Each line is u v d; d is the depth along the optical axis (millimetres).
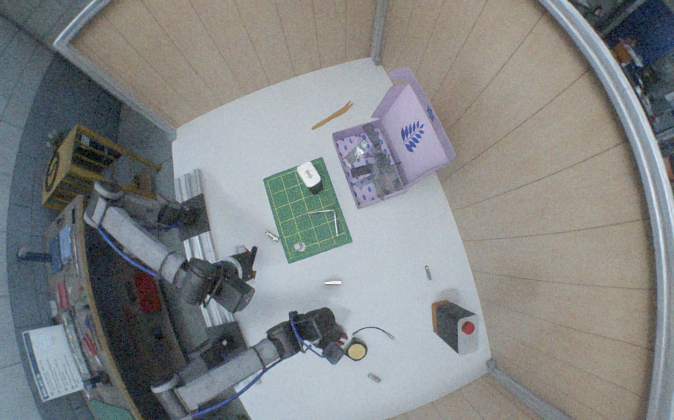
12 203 439
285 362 656
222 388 315
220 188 757
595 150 182
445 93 524
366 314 677
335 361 463
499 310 553
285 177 752
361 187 741
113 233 299
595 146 180
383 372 642
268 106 803
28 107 520
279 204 738
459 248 700
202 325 1465
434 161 553
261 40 597
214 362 508
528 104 290
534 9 170
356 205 707
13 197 449
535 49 217
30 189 607
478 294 669
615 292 161
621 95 98
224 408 1260
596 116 160
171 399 243
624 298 139
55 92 786
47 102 713
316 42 683
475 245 626
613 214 167
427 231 713
